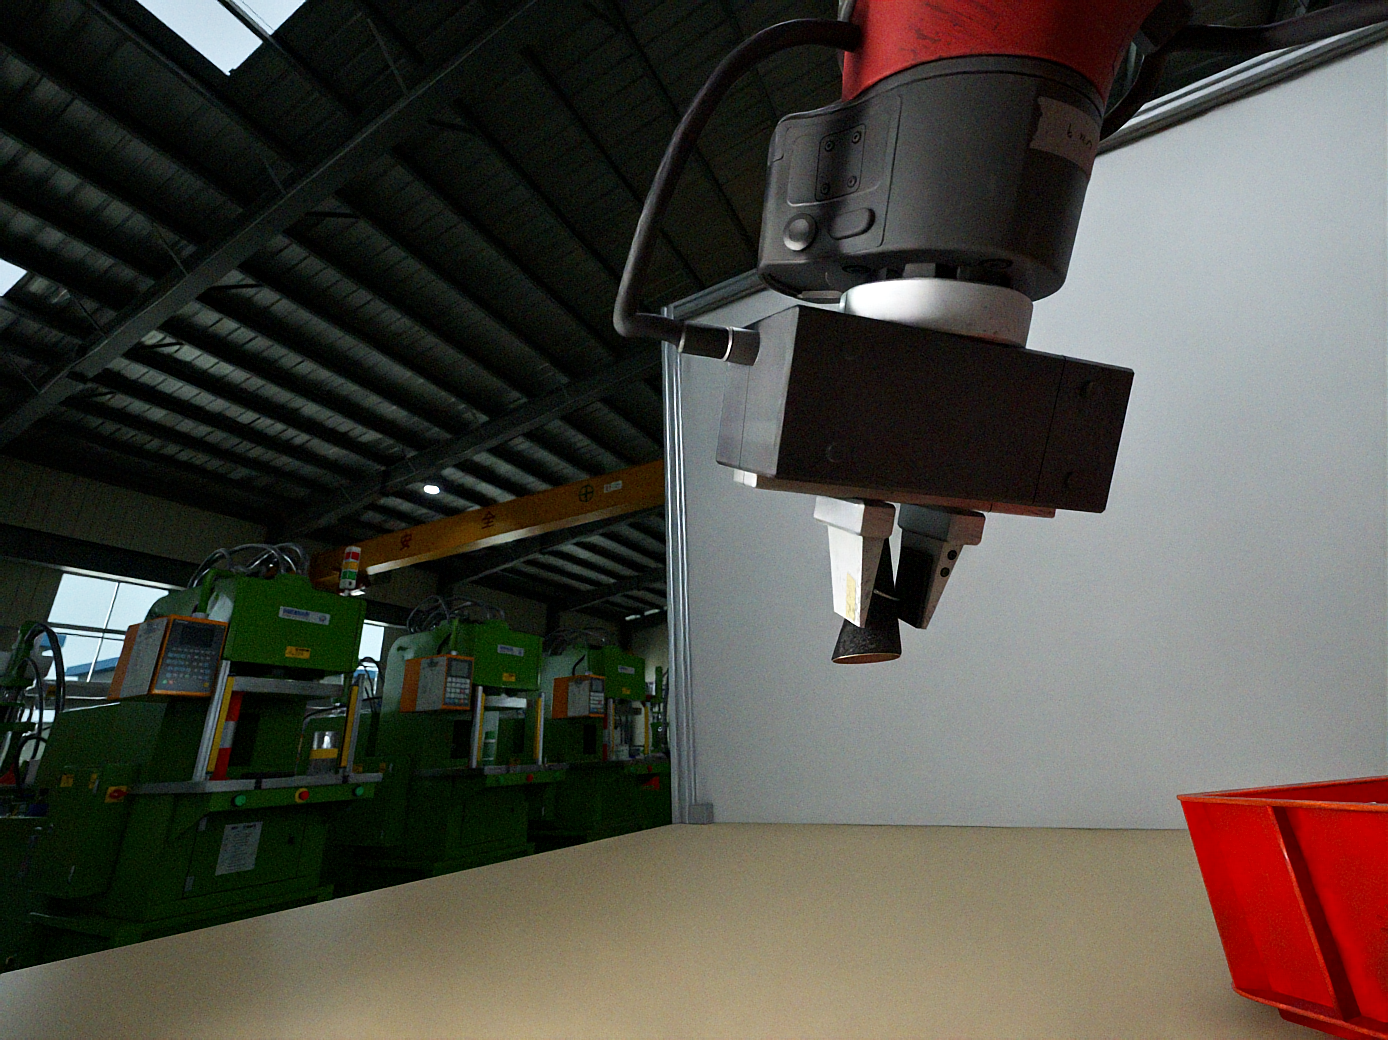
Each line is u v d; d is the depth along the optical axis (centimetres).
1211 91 88.5
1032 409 20.2
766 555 104.8
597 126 741.6
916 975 29.0
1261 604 71.6
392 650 454.3
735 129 767.5
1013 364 19.7
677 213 868.2
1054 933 34.4
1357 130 80.8
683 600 107.6
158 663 260.8
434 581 1901.6
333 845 415.6
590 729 579.9
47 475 1160.0
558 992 28.7
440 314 968.8
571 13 632.3
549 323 1035.9
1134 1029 22.8
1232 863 24.8
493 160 763.1
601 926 39.6
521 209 830.1
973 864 54.7
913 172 18.1
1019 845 63.5
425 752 411.7
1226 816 25.1
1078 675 78.2
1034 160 17.5
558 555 1967.6
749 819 93.1
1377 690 65.0
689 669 104.5
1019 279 20.0
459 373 1118.4
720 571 108.3
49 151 680.0
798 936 35.8
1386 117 79.6
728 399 22.6
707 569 109.7
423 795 395.1
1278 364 77.5
